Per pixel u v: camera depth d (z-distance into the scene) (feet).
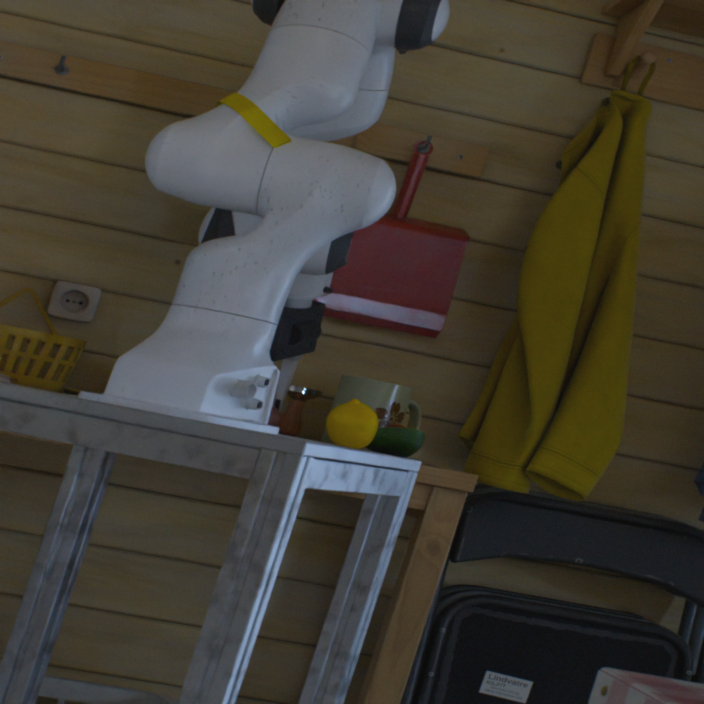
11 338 8.523
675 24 9.136
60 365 8.533
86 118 8.804
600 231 8.738
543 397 8.336
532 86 9.168
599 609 9.099
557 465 8.270
